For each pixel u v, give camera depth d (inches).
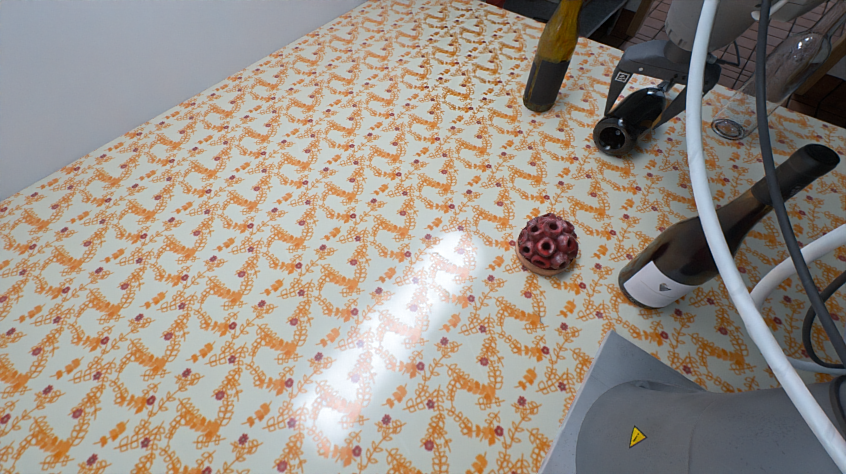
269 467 16.92
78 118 26.82
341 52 36.70
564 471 16.42
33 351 19.89
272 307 21.35
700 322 20.89
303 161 28.07
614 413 16.11
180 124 30.47
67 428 17.80
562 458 16.70
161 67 29.39
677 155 28.53
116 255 23.32
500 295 21.81
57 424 17.90
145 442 17.47
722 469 10.44
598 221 24.91
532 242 21.67
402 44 37.57
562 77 28.65
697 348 20.06
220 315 21.07
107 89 27.29
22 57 22.90
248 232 24.34
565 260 21.16
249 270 22.73
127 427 17.83
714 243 6.83
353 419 18.05
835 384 9.83
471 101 32.29
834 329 5.35
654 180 27.04
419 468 16.91
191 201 25.83
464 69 35.07
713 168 27.75
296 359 19.68
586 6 87.93
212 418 18.06
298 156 28.38
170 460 17.06
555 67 27.55
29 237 24.08
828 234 5.90
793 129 30.28
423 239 24.05
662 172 27.50
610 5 88.24
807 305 21.49
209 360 19.64
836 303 21.57
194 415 18.13
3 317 20.97
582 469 15.96
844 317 21.08
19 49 22.61
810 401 5.46
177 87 31.16
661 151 28.78
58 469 16.86
